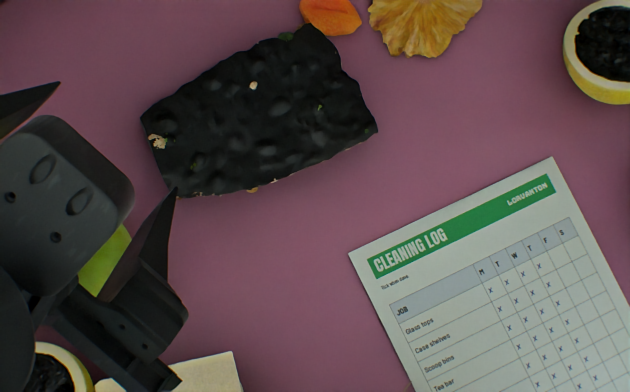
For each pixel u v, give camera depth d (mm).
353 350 743
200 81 747
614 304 761
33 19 767
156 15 774
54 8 769
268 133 745
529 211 768
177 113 742
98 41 767
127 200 409
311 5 775
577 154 780
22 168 395
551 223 768
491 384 744
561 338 754
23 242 403
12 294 376
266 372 736
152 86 765
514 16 795
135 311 478
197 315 739
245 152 741
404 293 751
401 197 765
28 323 375
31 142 392
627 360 755
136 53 768
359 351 743
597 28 765
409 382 742
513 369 747
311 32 760
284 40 757
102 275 674
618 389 750
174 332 484
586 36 762
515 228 765
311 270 751
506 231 764
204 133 741
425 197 766
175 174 734
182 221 750
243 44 775
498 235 763
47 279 406
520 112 783
